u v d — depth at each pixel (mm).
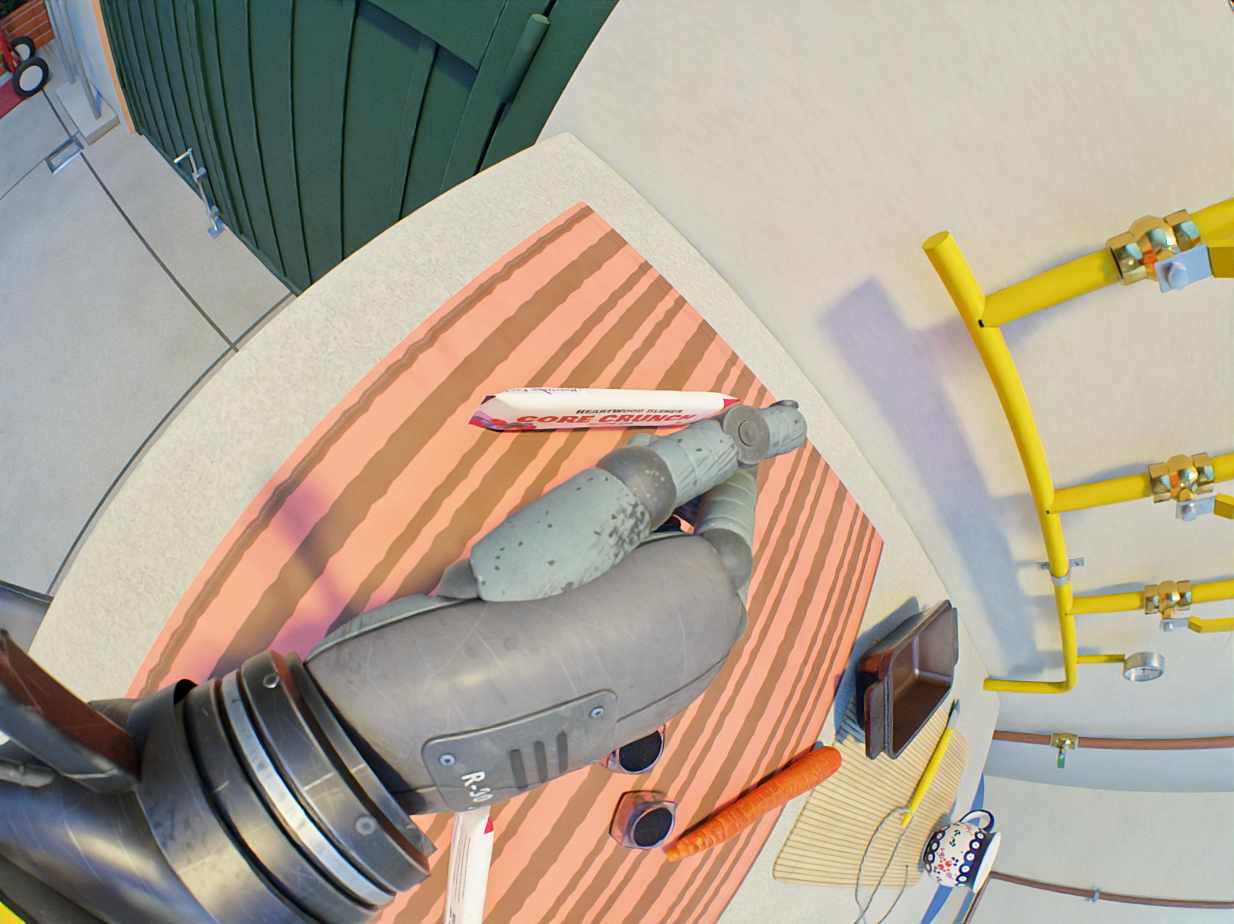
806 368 366
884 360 312
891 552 396
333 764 51
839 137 204
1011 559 367
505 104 330
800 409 352
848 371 342
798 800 281
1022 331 217
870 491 390
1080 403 215
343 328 191
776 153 235
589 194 285
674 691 93
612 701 80
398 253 210
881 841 333
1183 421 149
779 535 310
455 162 407
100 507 668
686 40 197
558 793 198
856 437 391
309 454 174
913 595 412
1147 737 363
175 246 838
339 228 639
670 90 232
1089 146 107
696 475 108
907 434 350
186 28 305
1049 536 272
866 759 329
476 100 328
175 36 329
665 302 297
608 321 269
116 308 728
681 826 227
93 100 496
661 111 249
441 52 301
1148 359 153
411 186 485
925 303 255
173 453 140
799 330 340
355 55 328
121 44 363
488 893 164
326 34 307
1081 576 309
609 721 82
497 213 245
